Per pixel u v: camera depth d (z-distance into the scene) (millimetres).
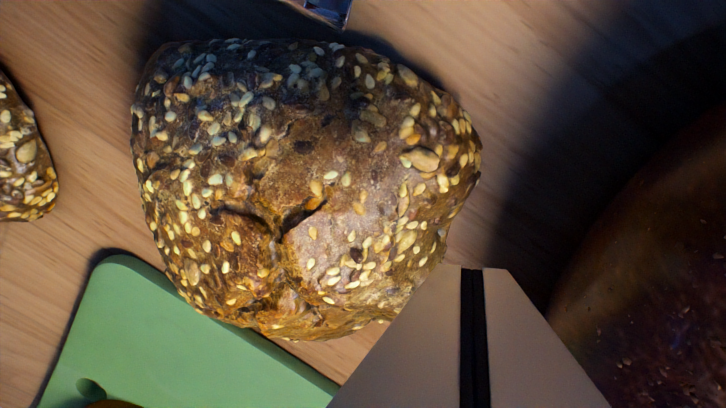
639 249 96
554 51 122
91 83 157
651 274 93
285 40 124
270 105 112
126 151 168
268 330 145
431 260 148
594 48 120
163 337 200
